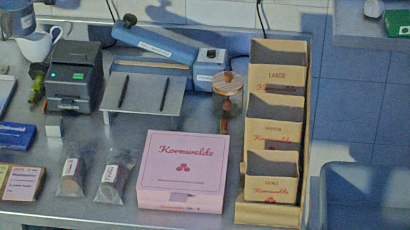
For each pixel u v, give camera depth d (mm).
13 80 2261
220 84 2094
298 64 2079
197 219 1885
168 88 2150
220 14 2294
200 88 2205
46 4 2115
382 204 2491
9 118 2147
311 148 2605
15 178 1950
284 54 2060
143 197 1883
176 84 2163
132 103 2105
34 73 2209
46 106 2167
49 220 1898
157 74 2200
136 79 2179
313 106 2484
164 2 2288
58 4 2334
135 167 2012
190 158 1938
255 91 2015
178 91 2141
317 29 2289
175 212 1901
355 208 2486
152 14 2321
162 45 2151
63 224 1901
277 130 1884
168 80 2165
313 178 2589
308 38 2284
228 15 2293
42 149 2059
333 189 2476
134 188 1958
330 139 2568
